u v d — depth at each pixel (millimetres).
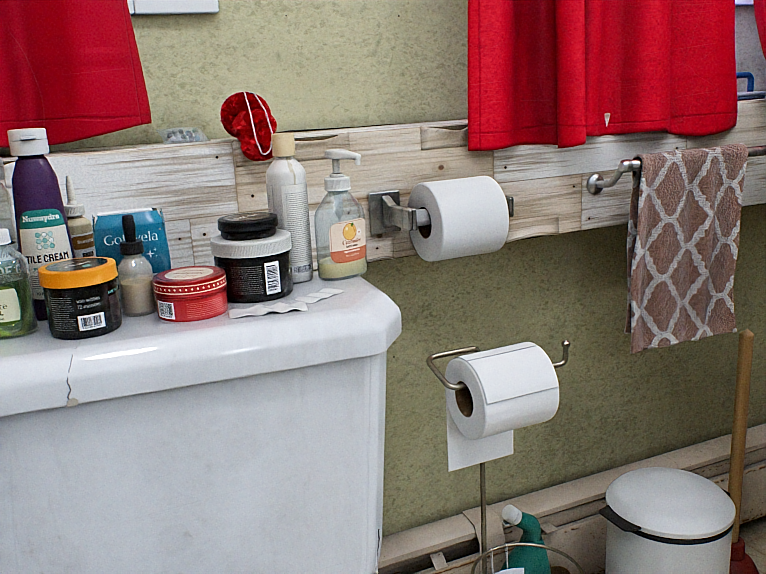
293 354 785
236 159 1010
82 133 932
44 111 936
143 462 784
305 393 821
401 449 1333
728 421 1657
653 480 1314
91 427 756
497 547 1069
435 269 1283
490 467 1421
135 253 817
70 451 756
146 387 744
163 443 785
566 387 1453
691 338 1297
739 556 1429
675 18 1254
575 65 1093
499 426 896
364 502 885
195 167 992
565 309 1412
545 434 1457
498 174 1176
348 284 915
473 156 1152
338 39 1133
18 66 919
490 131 1122
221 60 1073
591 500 1468
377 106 1180
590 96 1172
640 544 1252
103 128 935
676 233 1234
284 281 870
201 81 1068
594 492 1471
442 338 1318
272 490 841
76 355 729
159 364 744
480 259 1315
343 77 1149
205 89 1073
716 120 1301
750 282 1592
